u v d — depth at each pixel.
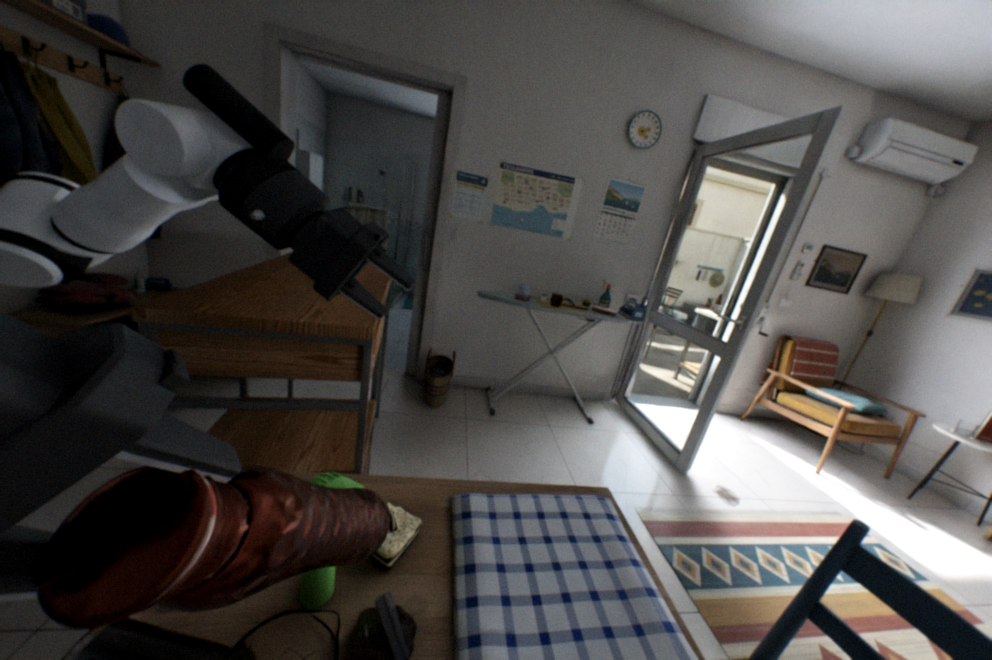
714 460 2.340
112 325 0.126
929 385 2.605
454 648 0.441
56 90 1.495
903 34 1.873
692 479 2.085
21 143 1.319
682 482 2.038
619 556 0.600
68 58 1.542
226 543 0.156
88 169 1.542
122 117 0.298
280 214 0.349
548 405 2.654
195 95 0.330
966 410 2.407
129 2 1.740
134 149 0.310
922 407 2.624
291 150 0.371
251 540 0.168
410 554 0.550
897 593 0.598
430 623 0.463
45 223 0.379
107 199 0.363
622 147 2.292
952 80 2.161
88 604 0.121
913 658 1.271
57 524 1.163
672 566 1.458
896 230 2.791
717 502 1.922
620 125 2.247
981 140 2.526
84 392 0.105
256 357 0.862
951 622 0.541
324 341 0.869
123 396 0.113
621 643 0.473
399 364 2.855
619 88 2.175
